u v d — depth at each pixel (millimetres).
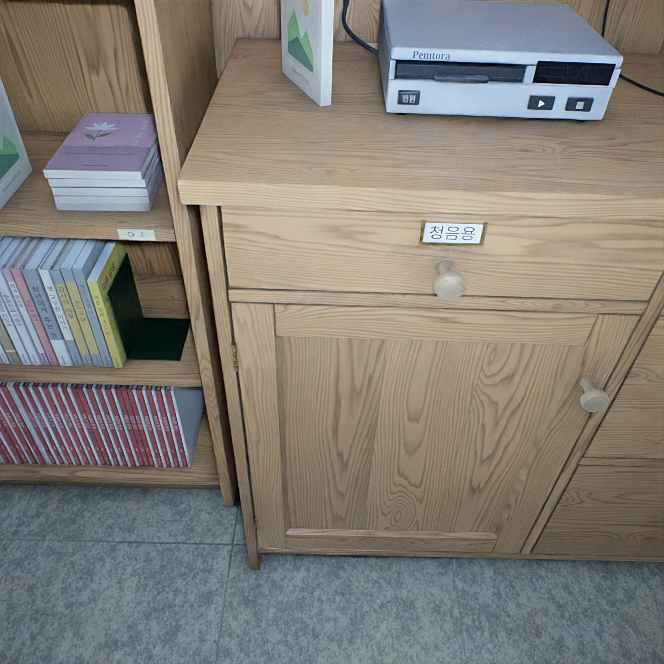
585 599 1147
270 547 1109
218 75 959
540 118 715
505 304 698
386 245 642
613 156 645
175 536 1213
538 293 686
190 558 1179
